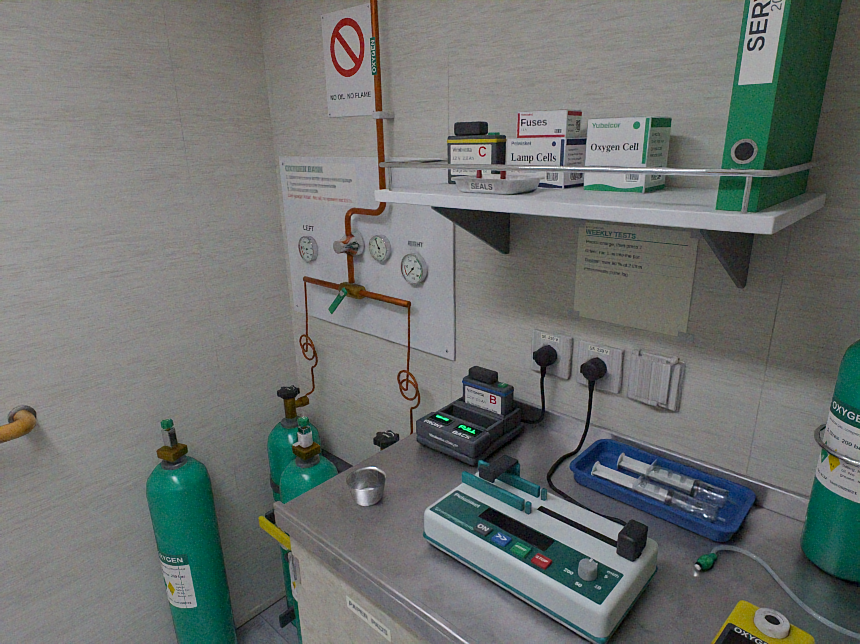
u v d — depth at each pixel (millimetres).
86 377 1309
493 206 768
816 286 769
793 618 680
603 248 961
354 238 1352
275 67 1449
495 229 1048
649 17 826
